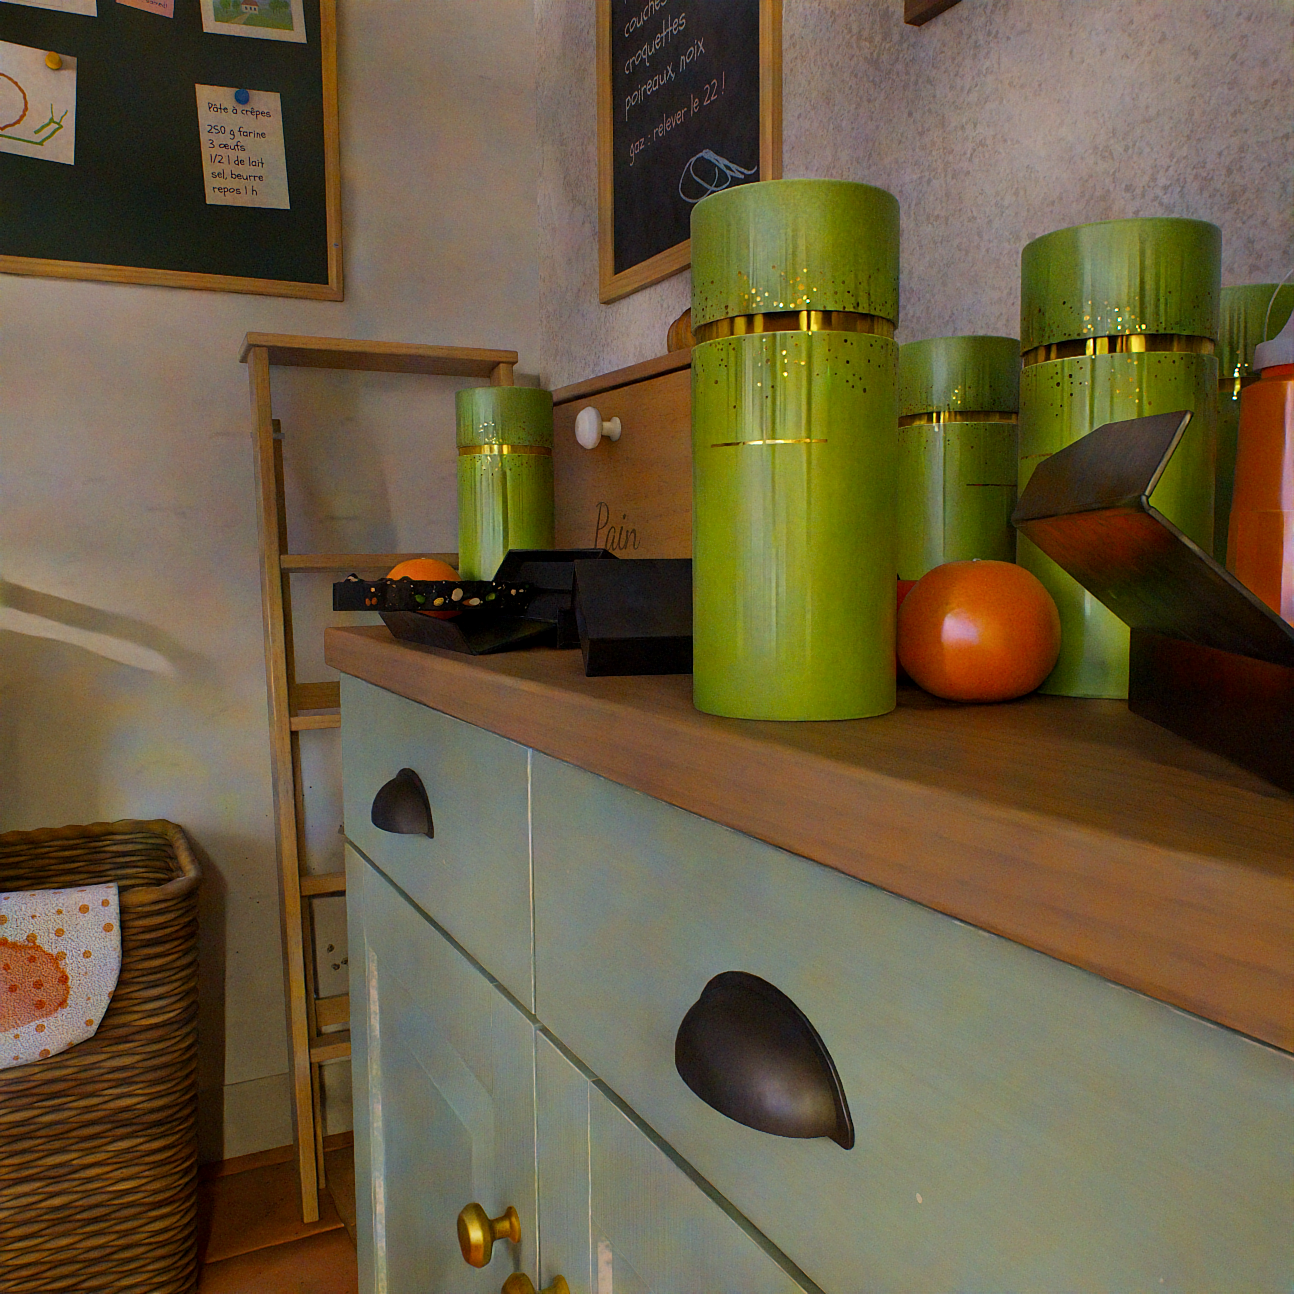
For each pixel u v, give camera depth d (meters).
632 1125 0.533
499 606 0.864
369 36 1.834
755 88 1.350
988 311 1.043
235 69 1.742
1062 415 0.505
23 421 1.657
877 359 0.444
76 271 1.659
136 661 1.744
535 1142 0.648
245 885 1.837
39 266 1.638
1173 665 0.404
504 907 0.675
